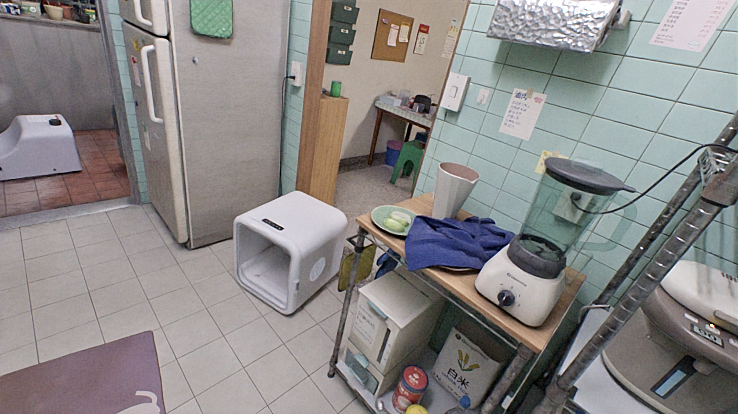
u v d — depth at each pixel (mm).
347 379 1315
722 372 571
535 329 745
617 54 853
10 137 2294
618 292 970
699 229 473
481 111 1143
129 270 1753
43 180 2336
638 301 546
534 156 1052
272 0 1606
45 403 1148
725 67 726
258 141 1923
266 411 1263
